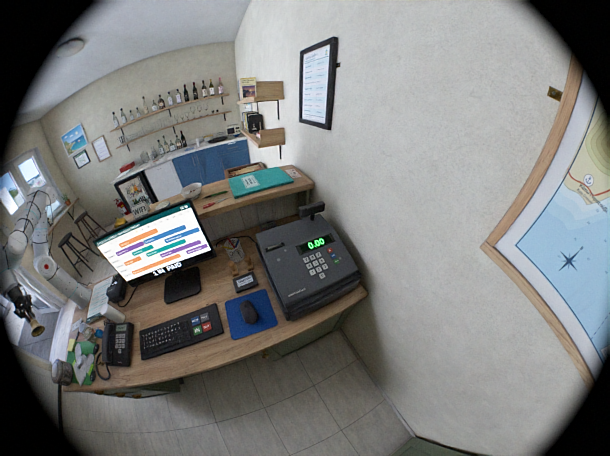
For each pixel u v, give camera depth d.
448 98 0.207
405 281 0.498
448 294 0.354
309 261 0.633
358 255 0.711
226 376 0.918
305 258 0.632
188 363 0.439
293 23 0.437
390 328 0.634
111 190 1.787
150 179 1.833
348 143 0.533
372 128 0.418
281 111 0.914
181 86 1.580
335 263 0.642
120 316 0.463
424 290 0.431
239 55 1.420
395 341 0.619
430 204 0.349
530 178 0.124
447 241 0.332
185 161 2.006
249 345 0.532
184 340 0.486
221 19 0.804
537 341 0.122
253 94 1.162
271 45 0.684
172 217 0.498
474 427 0.214
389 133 0.377
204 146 2.014
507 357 0.185
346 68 0.381
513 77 0.081
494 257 0.216
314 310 0.633
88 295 0.475
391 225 0.492
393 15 0.171
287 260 0.620
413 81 0.249
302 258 0.635
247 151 2.433
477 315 0.276
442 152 0.275
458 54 0.136
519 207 0.155
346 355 1.099
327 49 0.384
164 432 0.458
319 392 0.897
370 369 0.937
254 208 0.922
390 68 0.274
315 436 0.658
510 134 0.137
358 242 0.682
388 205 0.477
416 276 0.450
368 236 0.612
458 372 0.325
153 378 0.353
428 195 0.346
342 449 0.579
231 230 0.934
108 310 0.401
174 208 0.486
